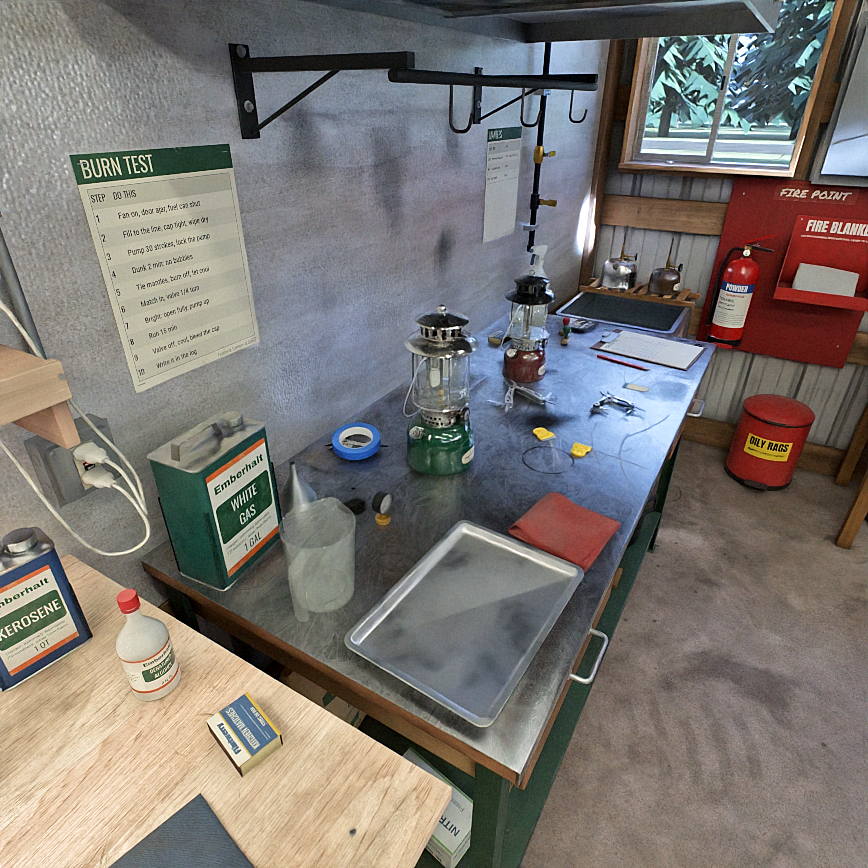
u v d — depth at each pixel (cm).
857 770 161.2
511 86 110.7
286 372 126.0
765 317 271.5
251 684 72.1
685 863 141.5
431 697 78.3
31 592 69.4
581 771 160.8
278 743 64.6
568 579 100.0
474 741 75.1
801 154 240.1
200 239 98.7
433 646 87.6
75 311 84.1
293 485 116.0
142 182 87.5
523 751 74.0
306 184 116.8
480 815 86.9
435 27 139.8
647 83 255.6
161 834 57.2
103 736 66.2
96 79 78.6
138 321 92.8
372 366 154.2
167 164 90.2
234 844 56.3
